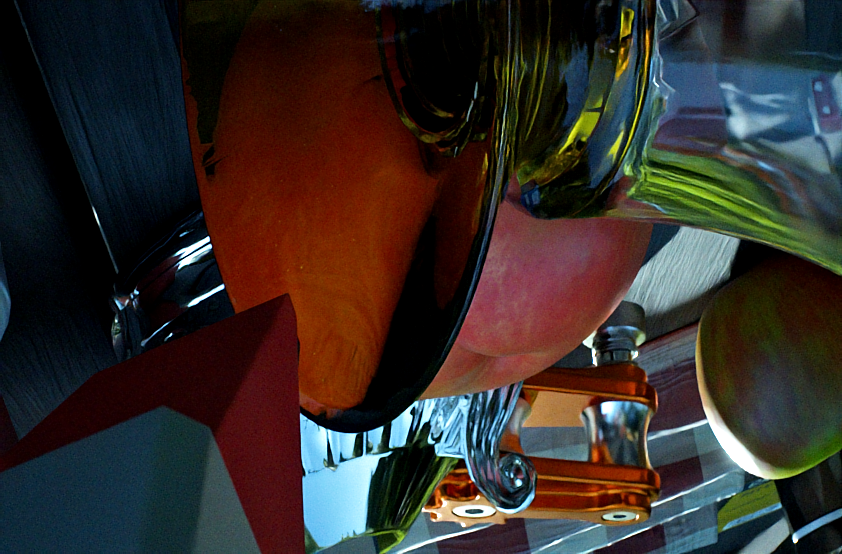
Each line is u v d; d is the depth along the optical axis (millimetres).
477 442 428
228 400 89
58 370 487
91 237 465
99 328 472
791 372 604
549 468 584
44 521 66
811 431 610
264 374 99
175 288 418
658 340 692
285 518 93
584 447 760
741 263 645
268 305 113
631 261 328
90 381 115
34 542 65
